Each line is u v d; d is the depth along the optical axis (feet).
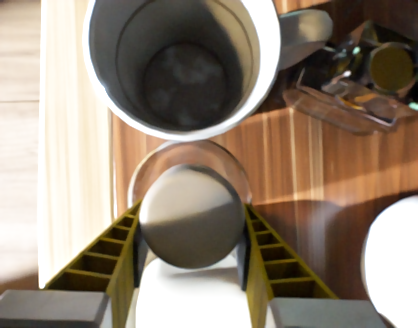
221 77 0.813
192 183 0.405
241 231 0.415
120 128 0.825
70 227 0.825
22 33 3.197
